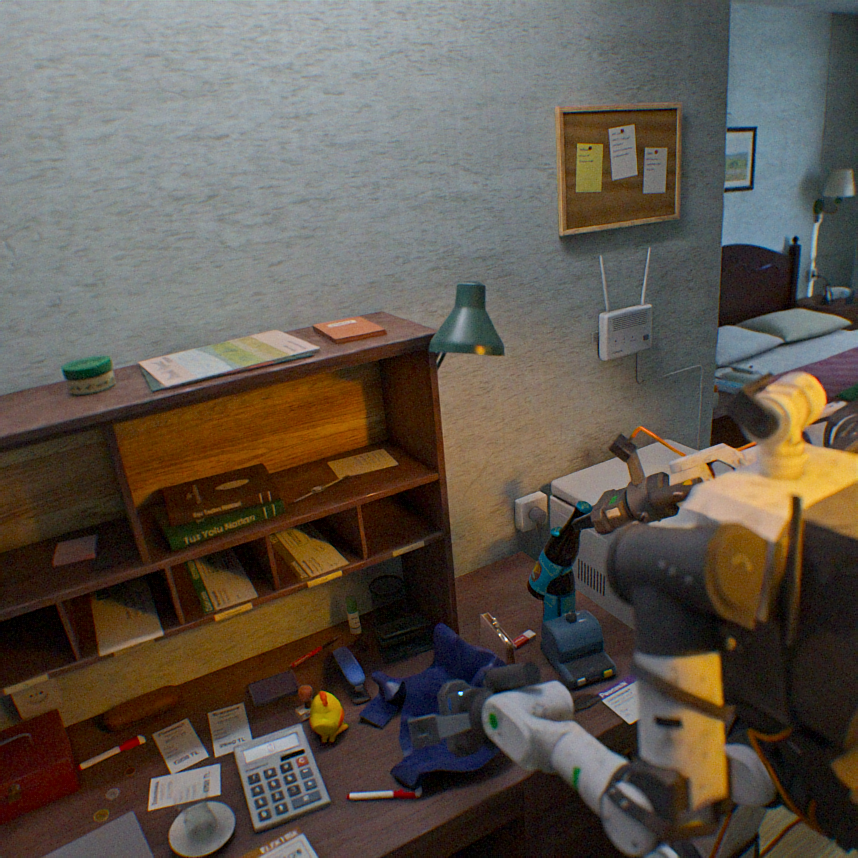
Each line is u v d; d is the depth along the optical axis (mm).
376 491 1363
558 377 1823
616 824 761
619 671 1457
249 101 1254
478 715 1031
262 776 1251
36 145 1109
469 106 1471
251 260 1348
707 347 2080
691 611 728
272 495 1306
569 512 1809
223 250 1316
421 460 1471
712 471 1344
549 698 995
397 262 1501
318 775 1248
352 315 1487
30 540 1273
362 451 1546
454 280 1583
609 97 1640
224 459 1421
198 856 1123
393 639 1569
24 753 1243
